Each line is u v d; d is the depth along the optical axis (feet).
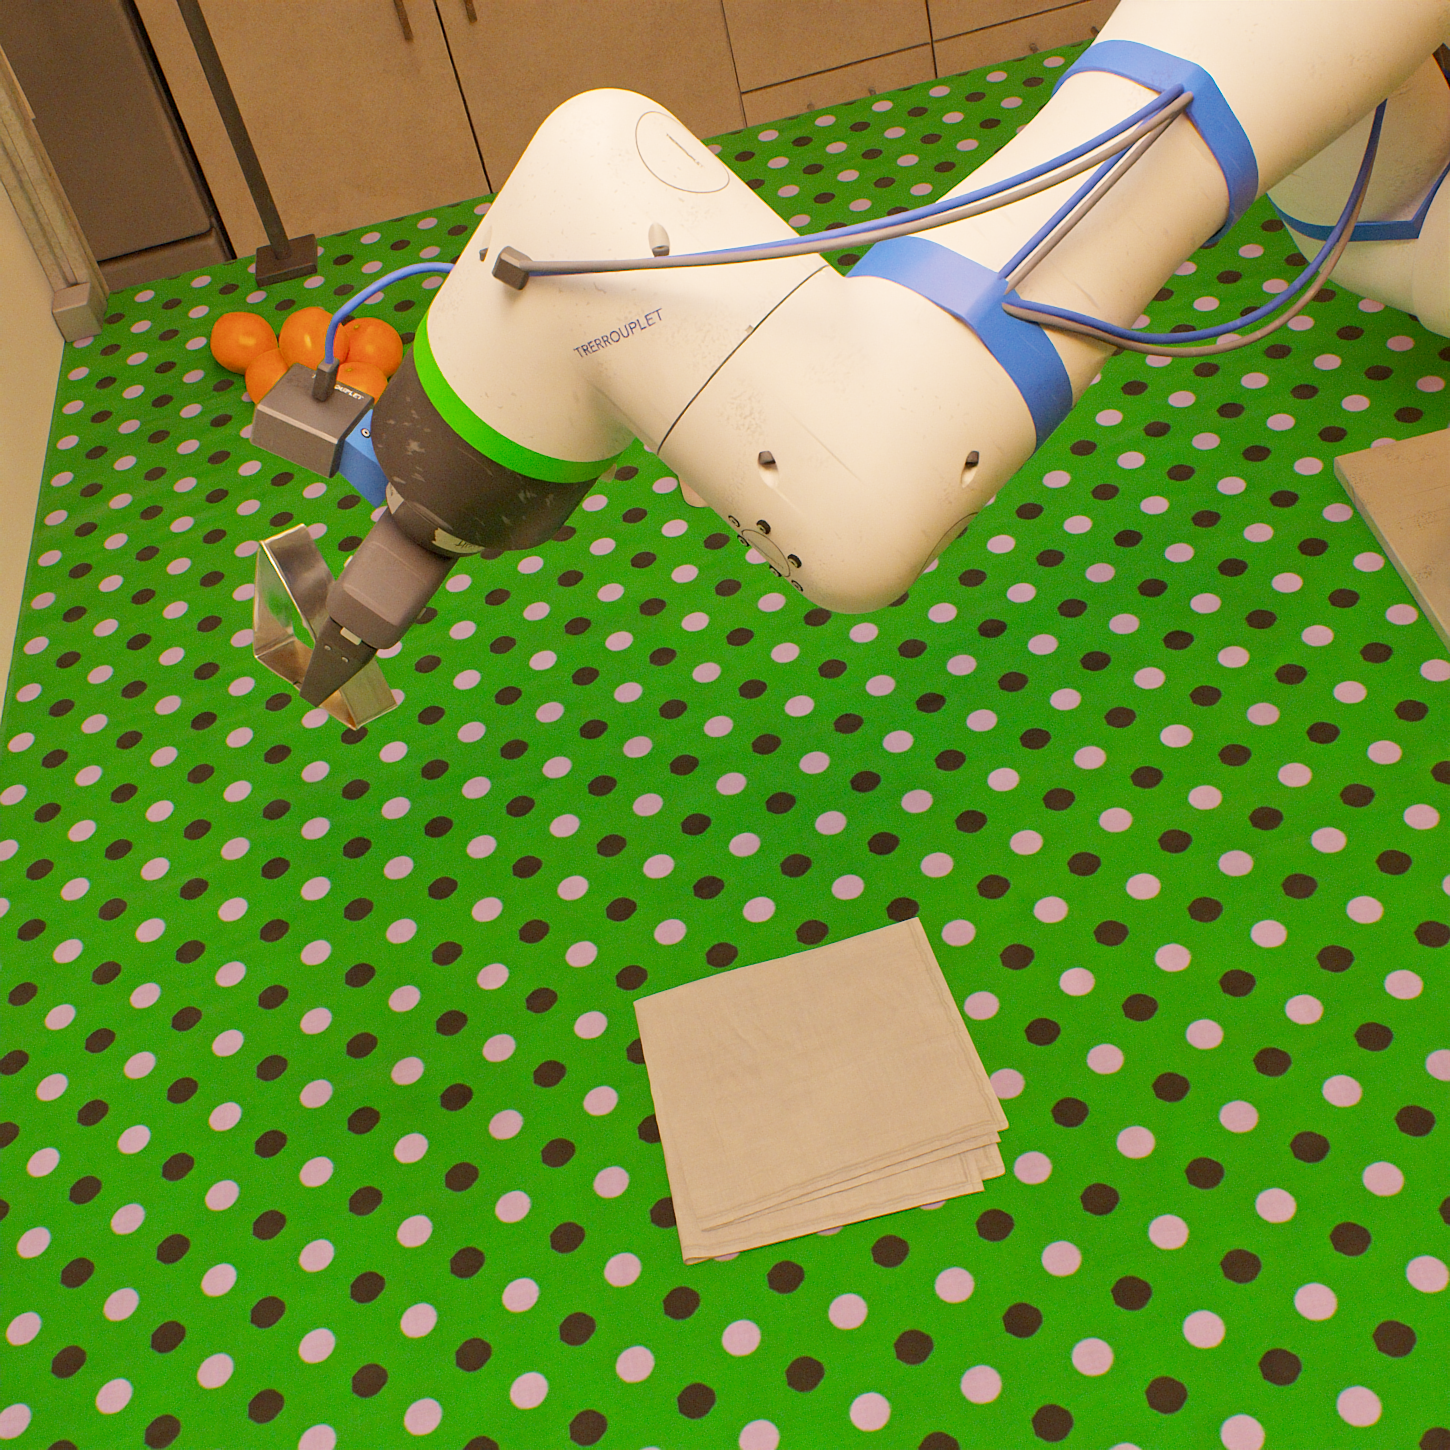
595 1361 3.555
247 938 4.455
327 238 6.673
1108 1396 3.329
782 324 2.599
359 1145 3.991
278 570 3.345
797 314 2.608
